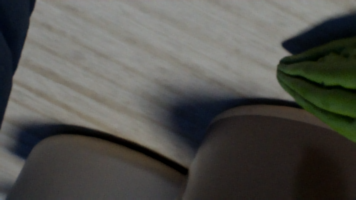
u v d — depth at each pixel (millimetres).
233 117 311
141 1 280
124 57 324
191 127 358
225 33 276
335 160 285
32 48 352
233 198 288
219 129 315
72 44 333
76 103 388
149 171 396
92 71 348
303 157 287
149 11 284
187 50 298
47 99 399
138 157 400
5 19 55
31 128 449
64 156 406
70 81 368
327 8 240
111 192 391
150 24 292
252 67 289
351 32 246
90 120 401
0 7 55
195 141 370
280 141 292
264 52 277
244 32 271
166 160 407
